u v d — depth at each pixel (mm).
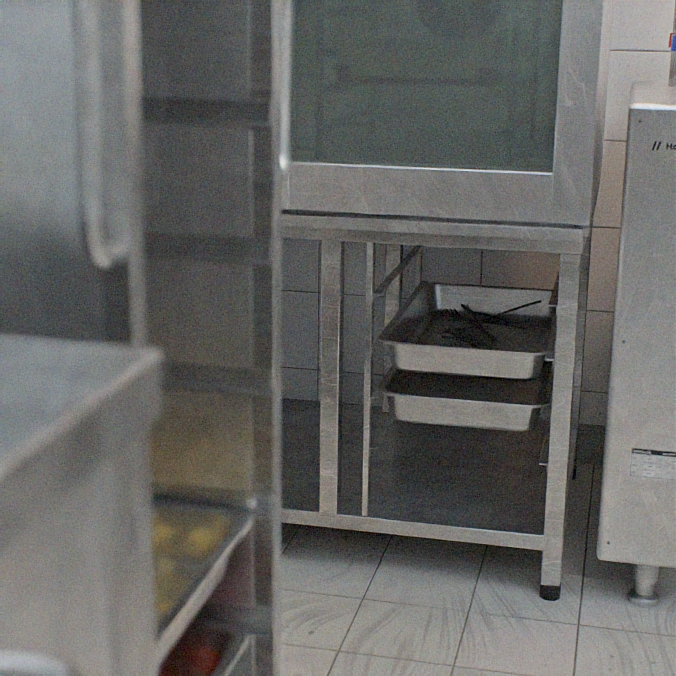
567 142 2049
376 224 2145
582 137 2041
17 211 914
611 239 2891
